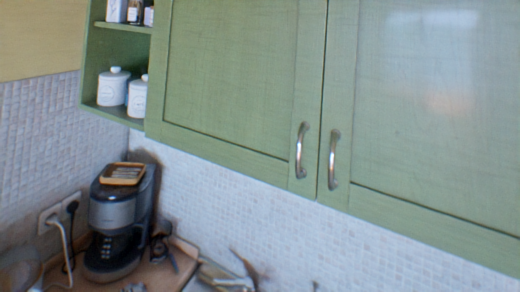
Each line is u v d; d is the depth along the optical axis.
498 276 0.664
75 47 1.016
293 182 0.559
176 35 0.733
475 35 0.449
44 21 0.918
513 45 0.427
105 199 0.926
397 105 0.492
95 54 0.953
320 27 0.555
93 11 0.939
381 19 0.513
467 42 0.453
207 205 1.043
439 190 0.457
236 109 0.638
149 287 0.923
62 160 0.988
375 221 0.489
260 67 0.618
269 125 0.599
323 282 0.841
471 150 0.442
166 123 0.719
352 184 0.510
